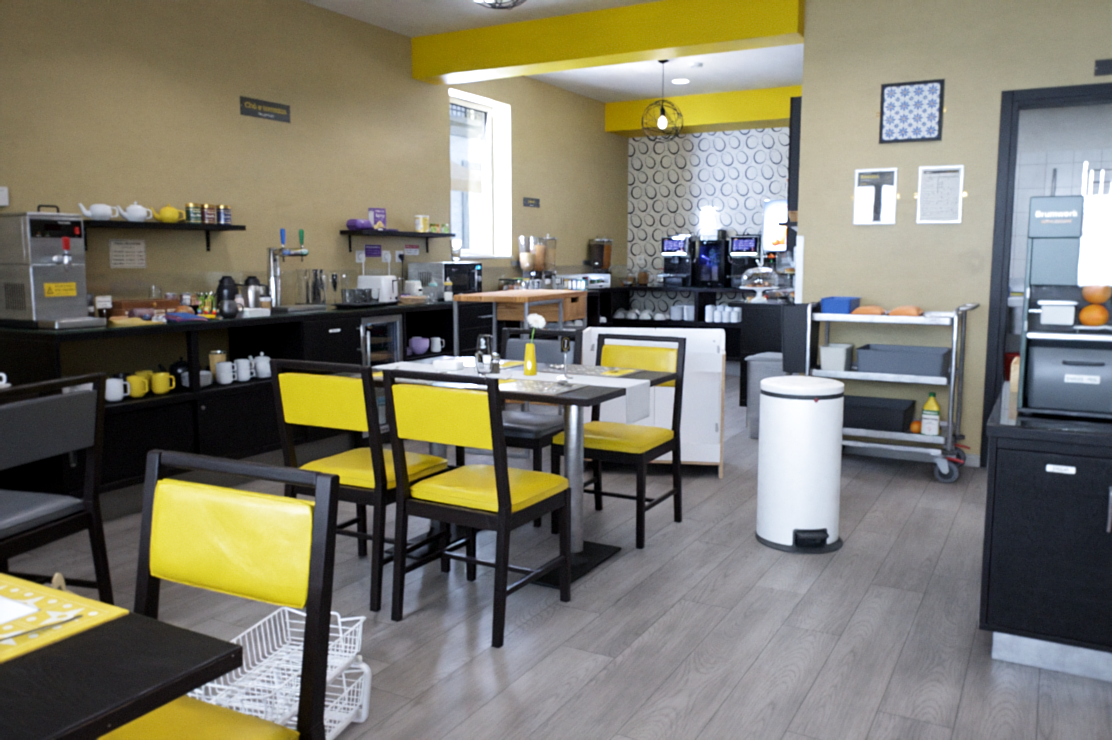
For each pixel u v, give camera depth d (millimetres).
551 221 8707
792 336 5246
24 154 4268
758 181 9458
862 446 5047
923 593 3273
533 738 2288
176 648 1091
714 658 2743
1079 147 7427
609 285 9165
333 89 6030
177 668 1038
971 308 4730
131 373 4833
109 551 3729
